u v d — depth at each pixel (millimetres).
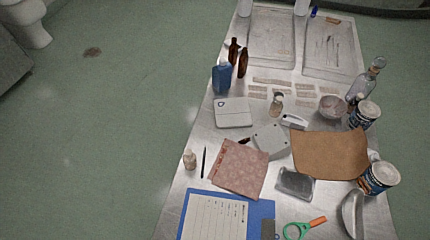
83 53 2589
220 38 2731
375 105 905
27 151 1866
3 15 2257
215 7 3130
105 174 1752
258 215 771
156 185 1700
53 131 1981
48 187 1689
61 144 1905
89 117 2067
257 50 1278
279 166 876
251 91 1101
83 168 1781
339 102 1009
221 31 2811
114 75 2377
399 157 1810
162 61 2500
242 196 808
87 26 2901
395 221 1536
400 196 1631
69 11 3128
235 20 1449
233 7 3127
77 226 1531
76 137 1945
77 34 2805
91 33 2810
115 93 2233
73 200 1635
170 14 3037
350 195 805
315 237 730
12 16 2244
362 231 713
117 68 2438
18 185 1699
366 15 3027
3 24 2472
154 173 1755
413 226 1524
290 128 976
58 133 1969
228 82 1068
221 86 1062
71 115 2081
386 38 2730
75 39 2746
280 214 775
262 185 826
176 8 3122
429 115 2052
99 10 3121
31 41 2591
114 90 2256
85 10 3131
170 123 2023
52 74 2397
